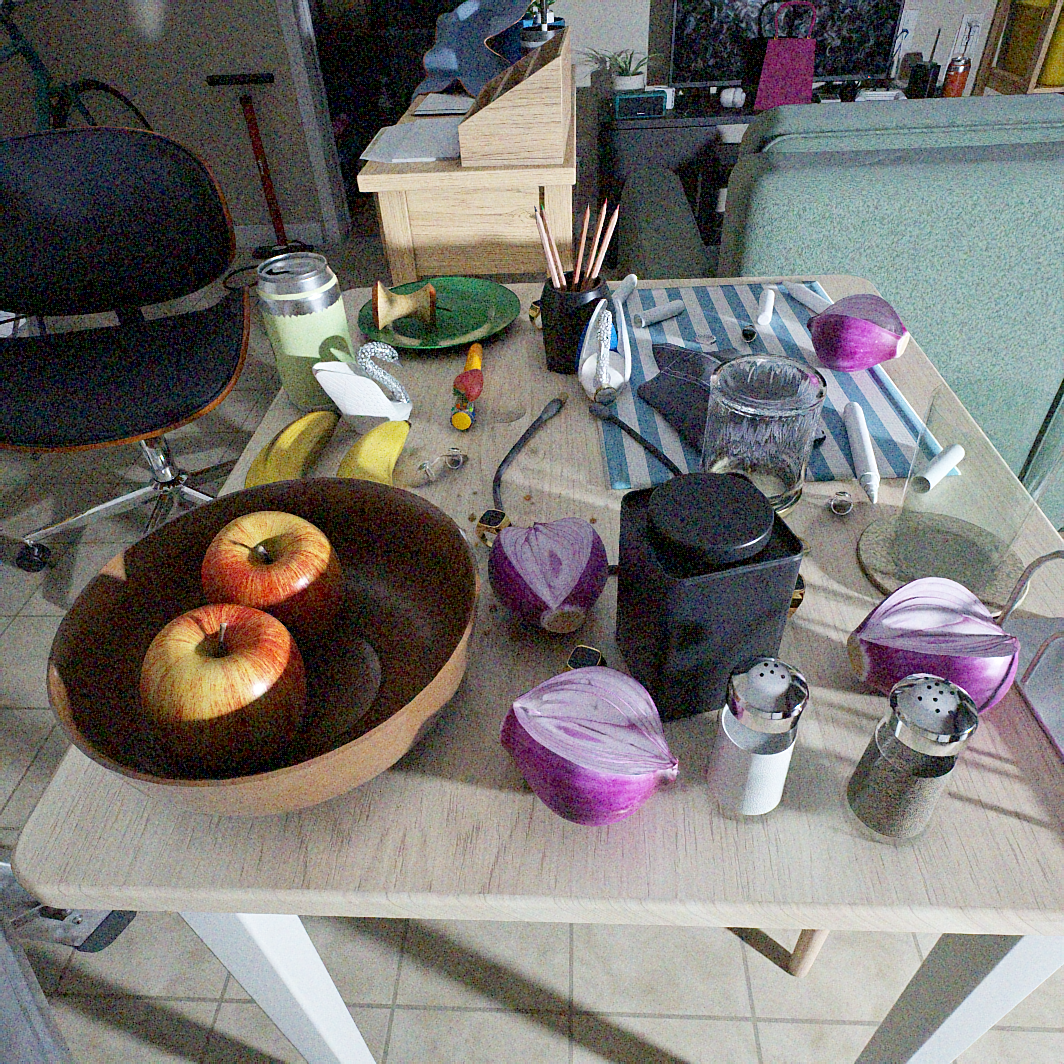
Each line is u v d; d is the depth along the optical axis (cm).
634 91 245.8
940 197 99.8
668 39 263.0
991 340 112.1
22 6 265.3
